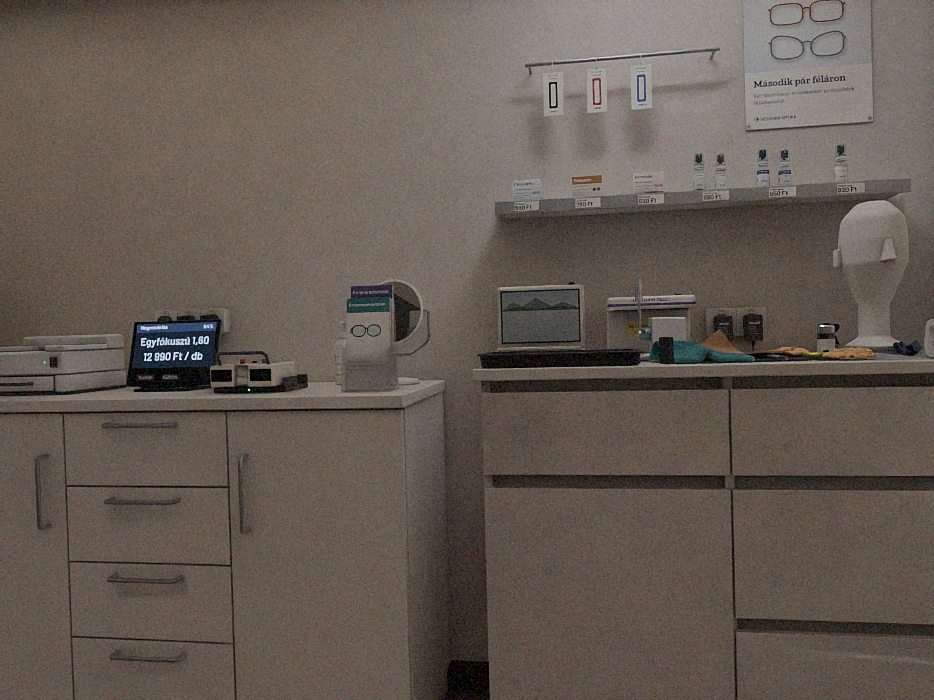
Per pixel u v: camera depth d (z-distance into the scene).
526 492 1.496
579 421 1.476
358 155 1.989
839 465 1.398
